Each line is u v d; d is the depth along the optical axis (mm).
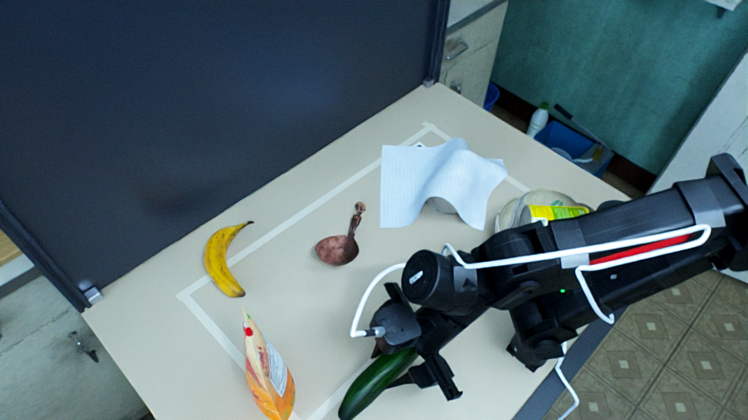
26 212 652
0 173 599
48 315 987
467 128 1095
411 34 1035
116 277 833
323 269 863
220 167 859
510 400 736
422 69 1144
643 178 2136
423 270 553
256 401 689
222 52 727
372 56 984
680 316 1810
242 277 848
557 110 2063
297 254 880
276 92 852
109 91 638
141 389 728
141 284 833
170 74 686
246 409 715
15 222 627
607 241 519
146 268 852
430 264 547
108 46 604
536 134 2154
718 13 1567
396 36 1002
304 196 961
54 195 666
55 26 550
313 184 981
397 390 739
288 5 763
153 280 838
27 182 629
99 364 1182
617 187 2186
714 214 499
